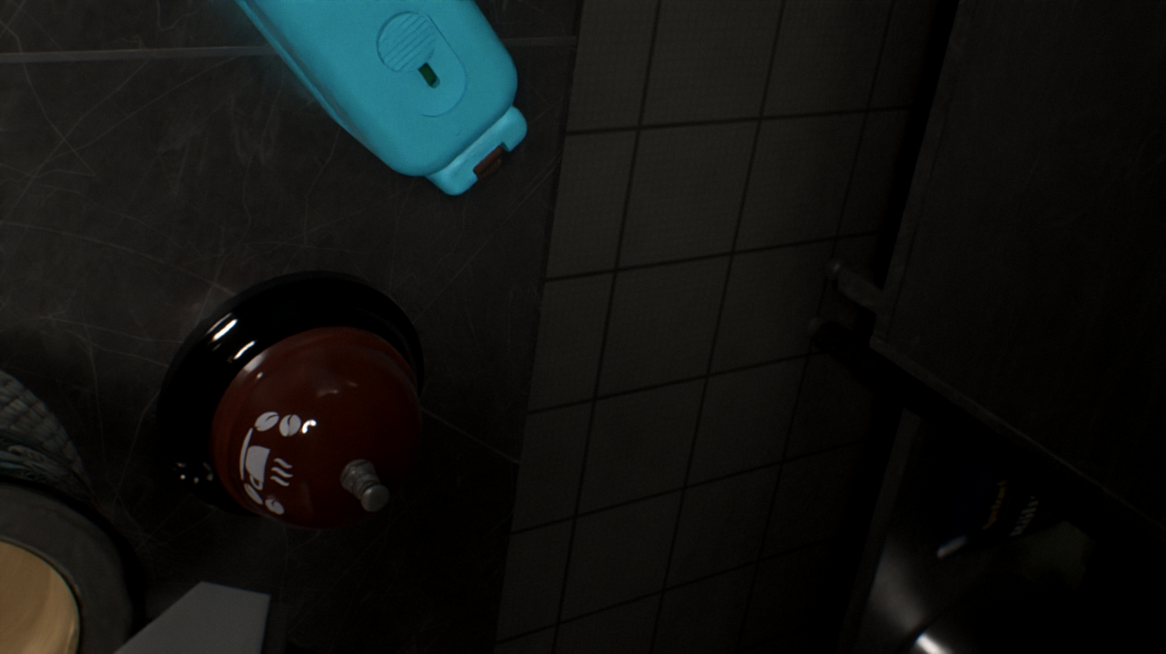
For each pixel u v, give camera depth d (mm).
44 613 297
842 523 2337
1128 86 1496
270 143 369
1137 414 1544
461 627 501
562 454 1866
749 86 1750
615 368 1848
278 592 443
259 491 374
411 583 476
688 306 1873
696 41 1666
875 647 2088
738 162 1801
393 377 386
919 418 1870
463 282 428
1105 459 1589
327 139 378
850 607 2043
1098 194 1547
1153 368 1518
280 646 104
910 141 1979
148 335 374
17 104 327
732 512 2145
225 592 106
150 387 382
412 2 322
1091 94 1536
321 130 376
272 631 105
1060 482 1695
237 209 372
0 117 326
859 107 1885
